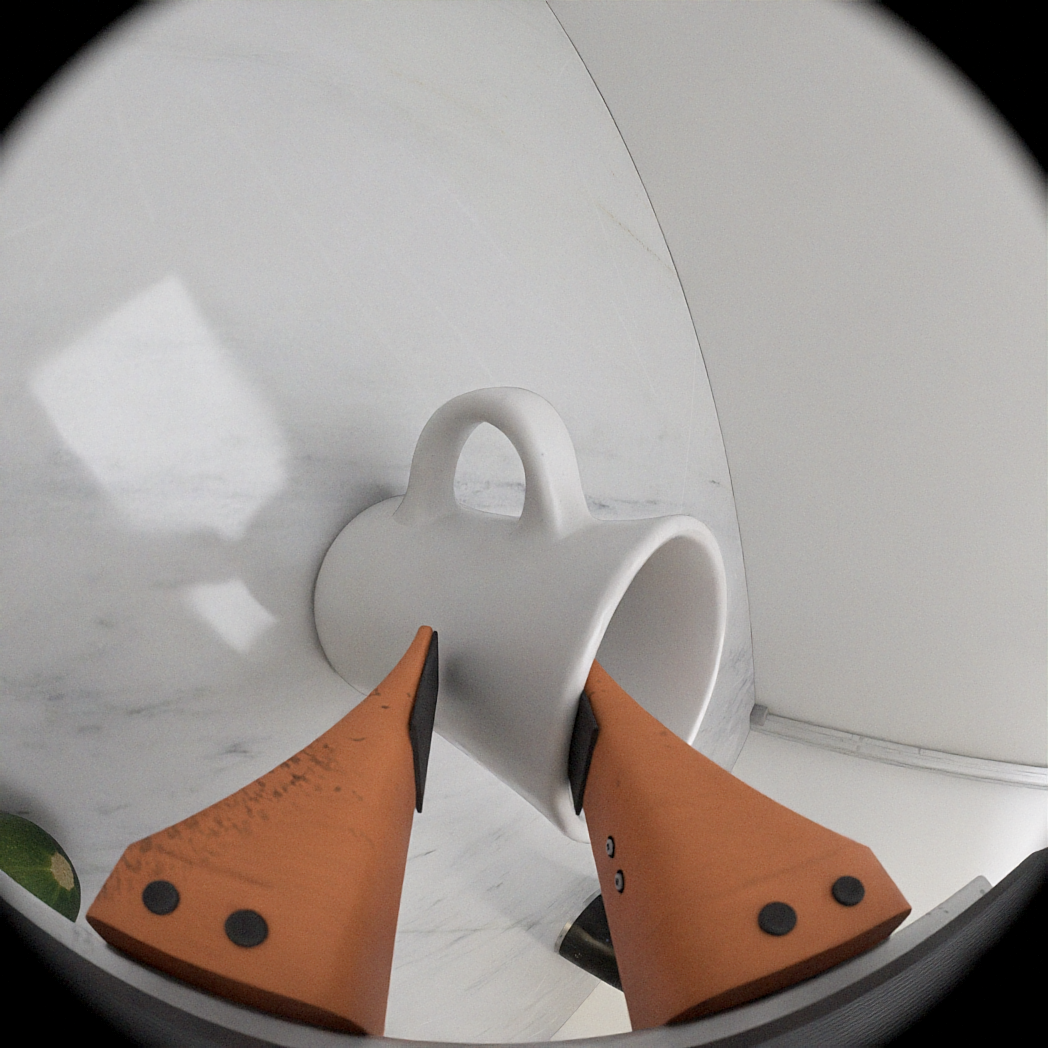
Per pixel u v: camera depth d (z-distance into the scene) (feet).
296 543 0.521
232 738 0.467
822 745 2.093
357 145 0.480
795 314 1.014
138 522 0.382
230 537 0.461
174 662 0.417
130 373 0.355
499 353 0.718
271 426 0.482
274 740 0.508
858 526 1.296
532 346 0.769
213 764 0.447
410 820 0.213
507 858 0.876
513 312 0.729
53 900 0.172
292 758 0.179
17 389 0.261
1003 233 0.457
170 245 0.352
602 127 0.866
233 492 0.459
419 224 0.578
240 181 0.387
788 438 1.286
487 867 0.831
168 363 0.384
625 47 0.707
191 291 0.385
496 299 0.699
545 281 0.775
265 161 0.401
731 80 0.649
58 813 0.284
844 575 1.457
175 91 0.280
